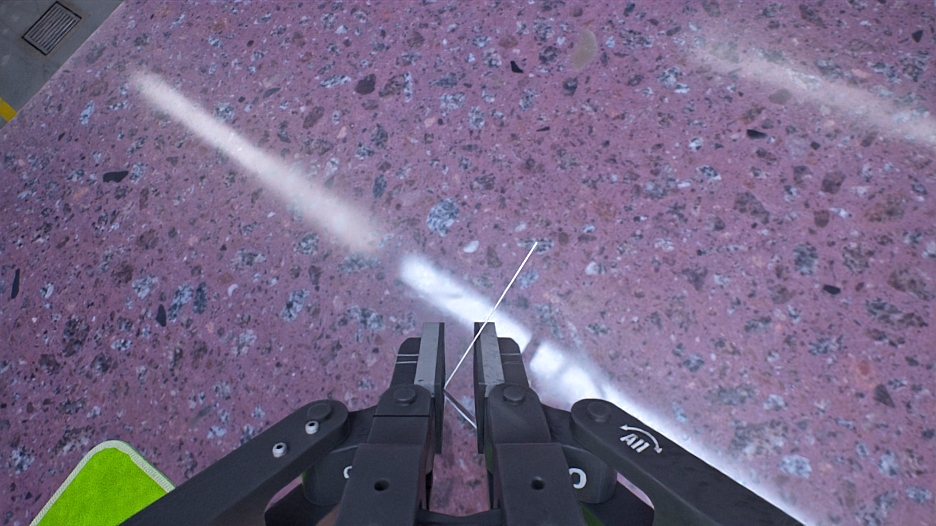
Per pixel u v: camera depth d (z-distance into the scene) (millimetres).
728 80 248
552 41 278
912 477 181
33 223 317
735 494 79
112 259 294
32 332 289
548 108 264
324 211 273
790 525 73
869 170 219
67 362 277
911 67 230
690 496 78
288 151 292
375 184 272
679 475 83
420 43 298
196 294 273
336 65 306
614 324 221
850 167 222
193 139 312
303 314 255
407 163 272
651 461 86
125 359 269
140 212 301
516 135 263
